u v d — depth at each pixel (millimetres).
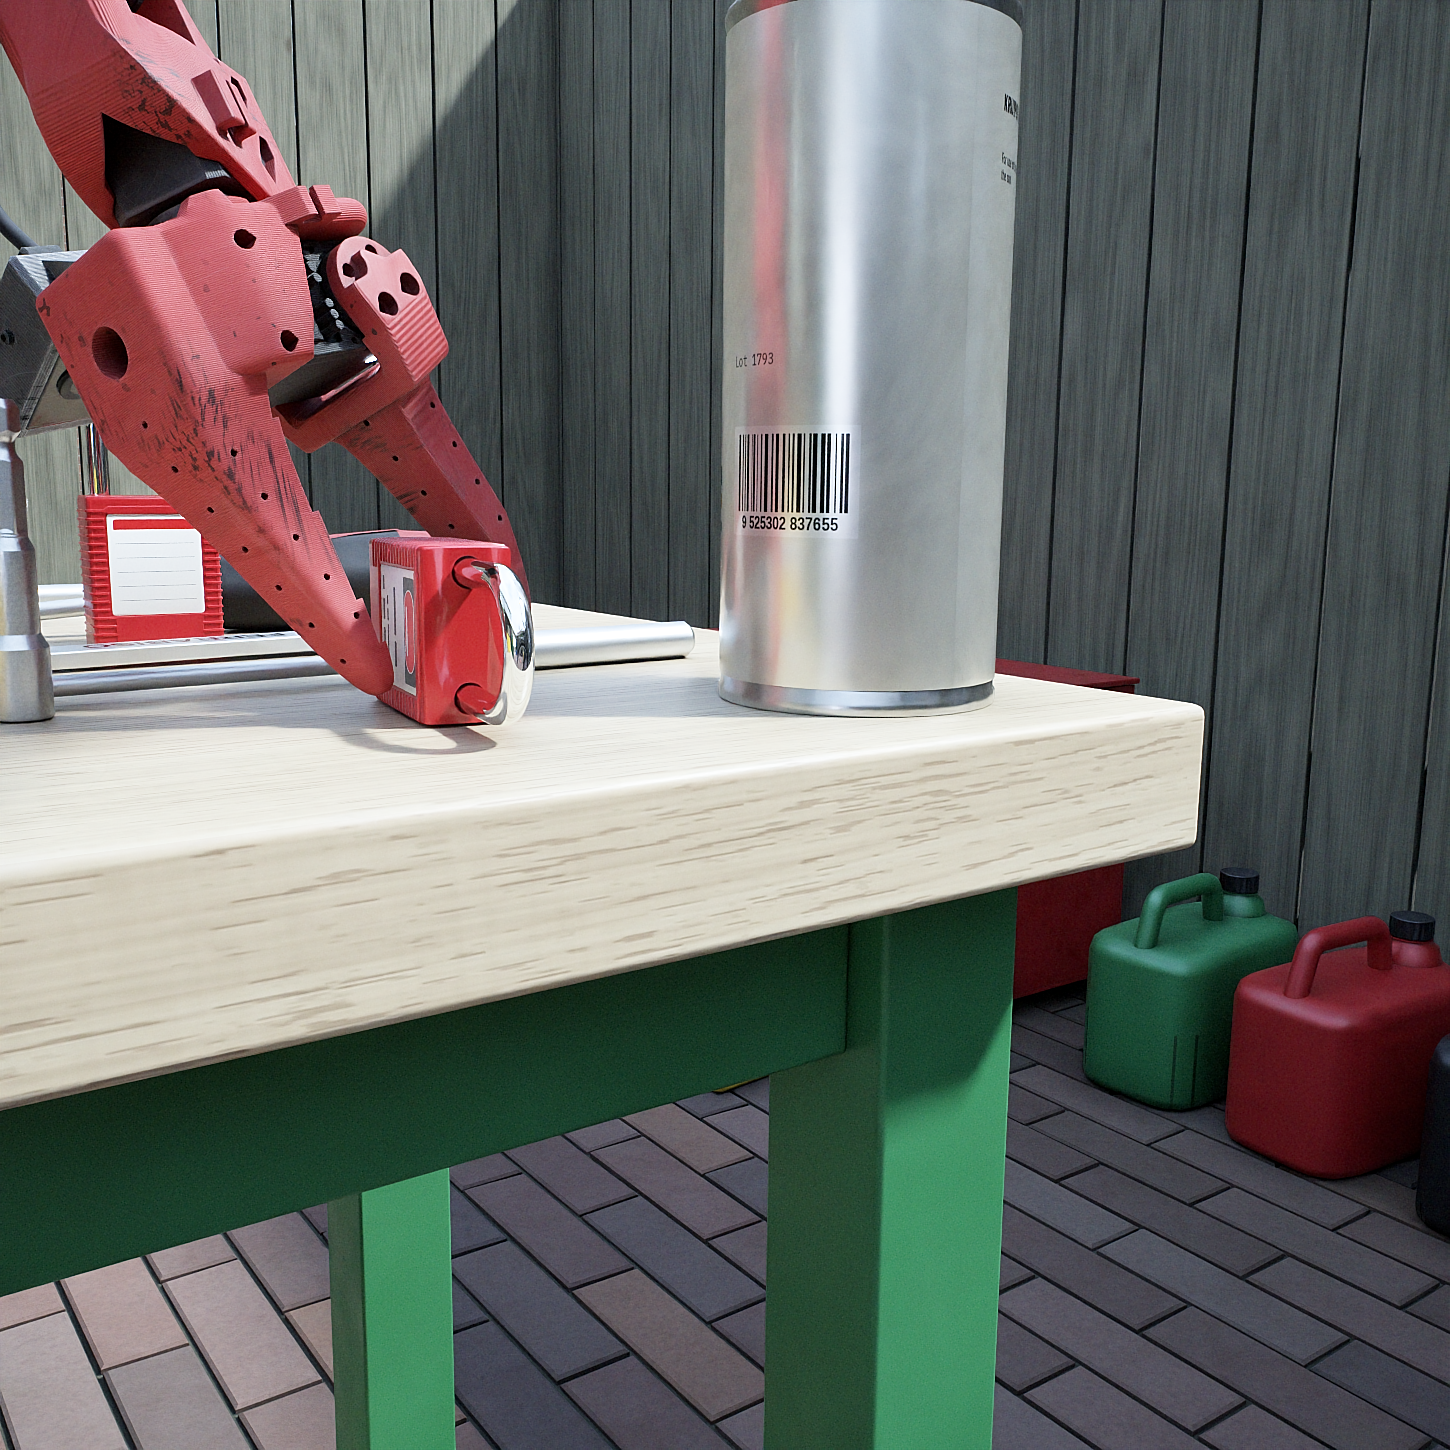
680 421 2796
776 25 299
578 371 3094
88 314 272
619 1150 1450
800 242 302
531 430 3146
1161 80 1848
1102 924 1890
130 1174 248
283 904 213
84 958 197
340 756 264
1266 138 1726
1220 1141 1492
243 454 278
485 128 2983
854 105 294
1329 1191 1383
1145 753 329
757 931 268
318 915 217
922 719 313
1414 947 1498
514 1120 293
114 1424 1024
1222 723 1850
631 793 247
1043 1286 1214
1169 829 339
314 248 301
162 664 392
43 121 272
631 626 407
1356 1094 1386
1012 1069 1668
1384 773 1675
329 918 218
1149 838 335
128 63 269
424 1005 229
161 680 328
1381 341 1631
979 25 296
